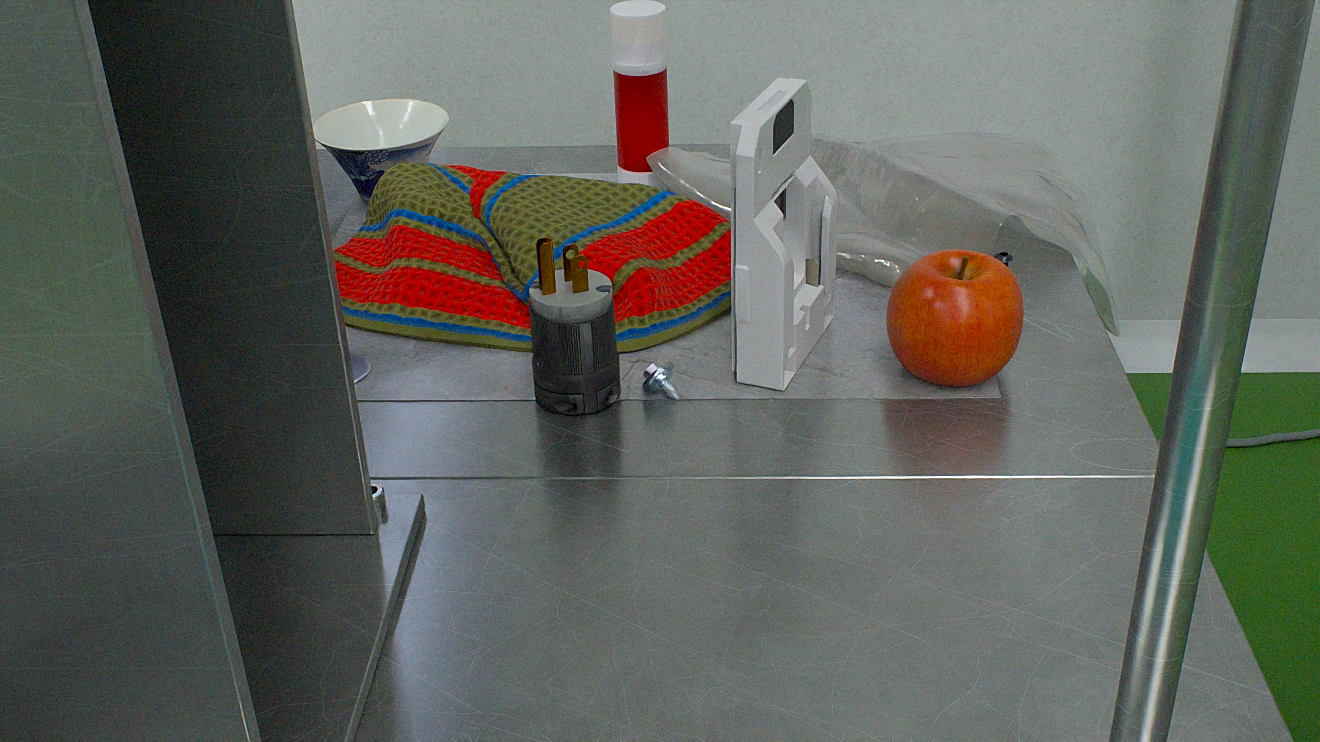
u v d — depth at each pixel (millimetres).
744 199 646
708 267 786
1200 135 1838
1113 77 1804
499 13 1794
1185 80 1802
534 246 748
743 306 672
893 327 681
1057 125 1839
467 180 844
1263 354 1969
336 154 866
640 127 863
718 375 705
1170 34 1774
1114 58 1792
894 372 702
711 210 814
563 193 796
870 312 755
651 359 720
